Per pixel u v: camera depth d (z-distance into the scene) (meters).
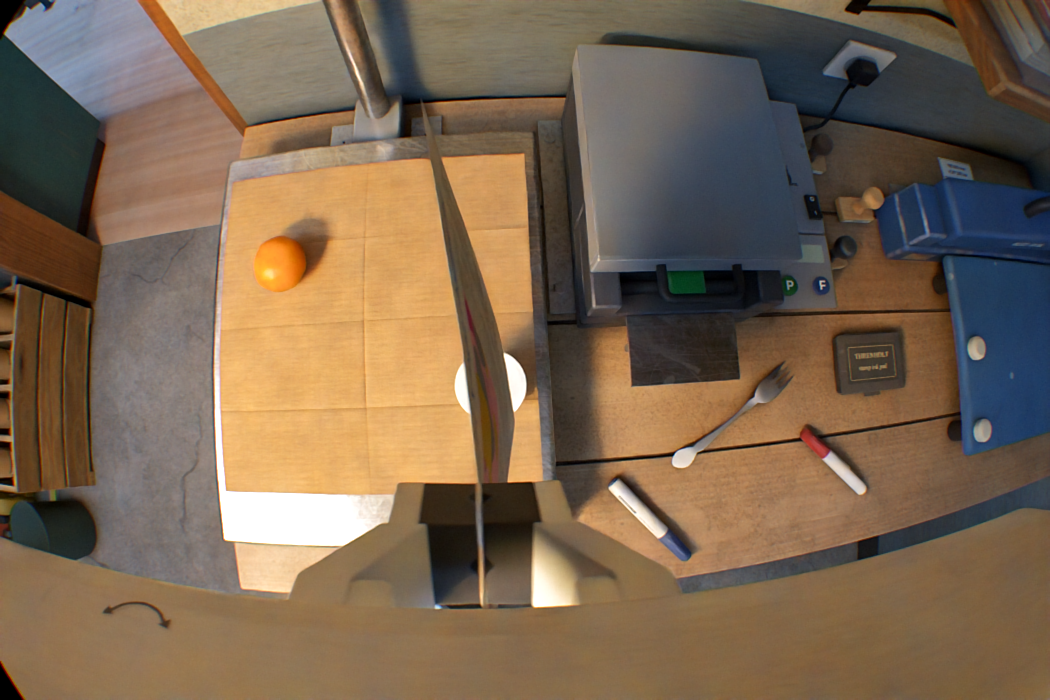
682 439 0.671
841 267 0.703
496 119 0.704
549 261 0.680
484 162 0.606
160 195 1.519
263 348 0.560
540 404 0.582
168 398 1.445
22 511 1.104
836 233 0.726
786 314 0.709
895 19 0.498
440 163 0.251
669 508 0.659
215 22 0.458
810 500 0.674
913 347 0.717
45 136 1.121
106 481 1.384
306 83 0.627
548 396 0.584
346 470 0.553
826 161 0.742
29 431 1.061
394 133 0.628
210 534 1.406
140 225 1.501
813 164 0.716
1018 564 0.052
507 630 0.052
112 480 1.387
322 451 0.553
